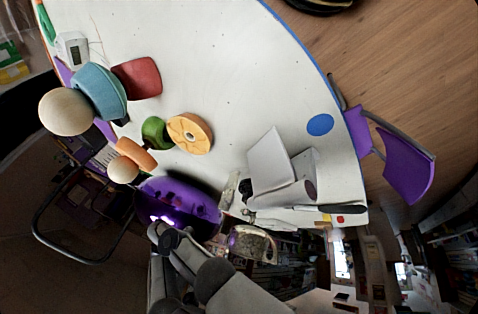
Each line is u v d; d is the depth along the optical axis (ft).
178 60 0.306
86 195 5.067
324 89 0.257
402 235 5.508
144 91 0.343
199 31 0.231
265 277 5.762
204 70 0.318
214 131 0.520
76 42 0.209
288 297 5.691
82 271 2.782
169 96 0.430
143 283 5.333
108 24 0.208
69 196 4.196
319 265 9.533
